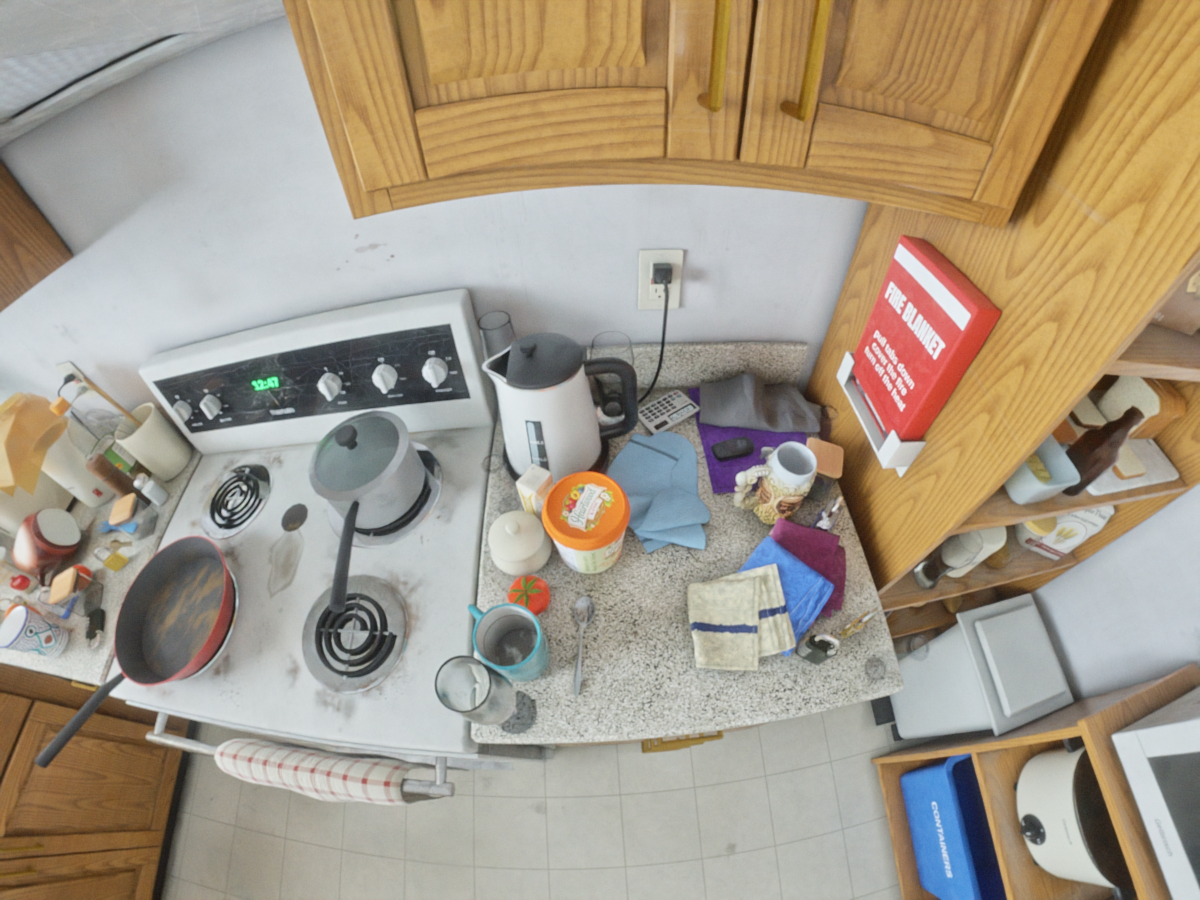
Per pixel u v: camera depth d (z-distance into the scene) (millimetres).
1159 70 147
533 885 980
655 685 543
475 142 247
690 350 793
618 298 719
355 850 998
